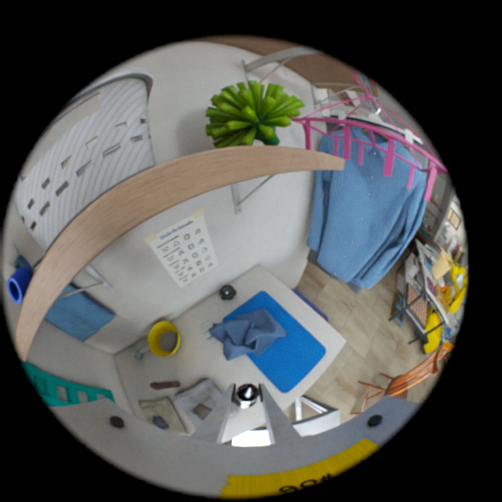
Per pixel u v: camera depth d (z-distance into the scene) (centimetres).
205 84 8.4
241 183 31.9
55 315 10.9
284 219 53.2
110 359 31.6
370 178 24.0
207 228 34.7
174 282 38.2
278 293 49.2
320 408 29.8
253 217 42.2
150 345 35.2
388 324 80.8
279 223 52.7
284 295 48.2
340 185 35.6
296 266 99.1
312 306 106.8
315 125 27.6
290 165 7.7
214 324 44.4
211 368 34.2
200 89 9.3
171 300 41.5
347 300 121.2
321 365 28.7
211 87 9.6
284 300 46.9
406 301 62.0
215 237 38.1
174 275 36.7
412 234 16.3
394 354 52.6
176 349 35.4
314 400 40.9
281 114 8.3
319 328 37.1
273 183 37.8
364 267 44.1
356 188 31.7
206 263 41.8
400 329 66.5
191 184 5.3
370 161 19.1
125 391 24.9
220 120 12.8
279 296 48.3
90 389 11.2
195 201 28.1
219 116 10.0
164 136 14.8
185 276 39.5
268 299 47.9
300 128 26.8
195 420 20.2
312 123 26.4
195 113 13.9
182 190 5.2
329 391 64.4
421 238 63.7
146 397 25.2
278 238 58.9
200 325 44.8
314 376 27.0
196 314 47.9
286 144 29.7
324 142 28.9
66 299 13.4
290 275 102.2
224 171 5.8
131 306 32.2
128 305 31.3
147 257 28.5
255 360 34.3
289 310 43.9
